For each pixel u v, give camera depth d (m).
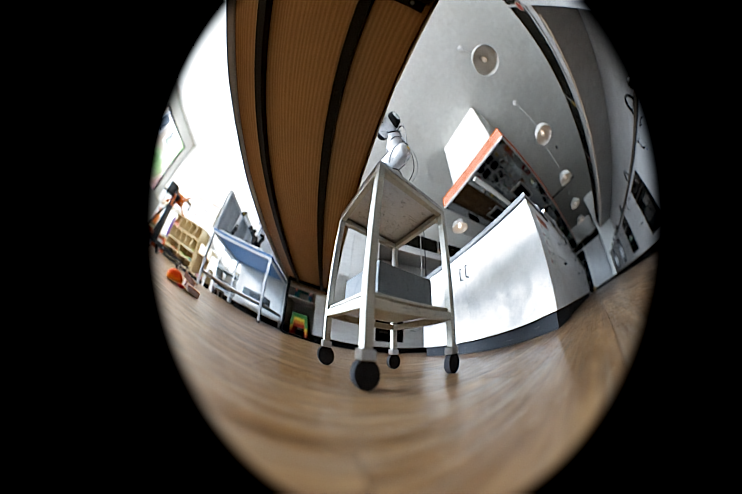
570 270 1.262
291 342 0.870
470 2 1.394
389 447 0.085
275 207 0.890
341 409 0.156
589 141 1.501
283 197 0.874
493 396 0.173
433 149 3.897
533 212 1.019
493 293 1.150
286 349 0.513
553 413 0.060
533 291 0.820
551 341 0.380
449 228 6.232
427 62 2.410
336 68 0.425
